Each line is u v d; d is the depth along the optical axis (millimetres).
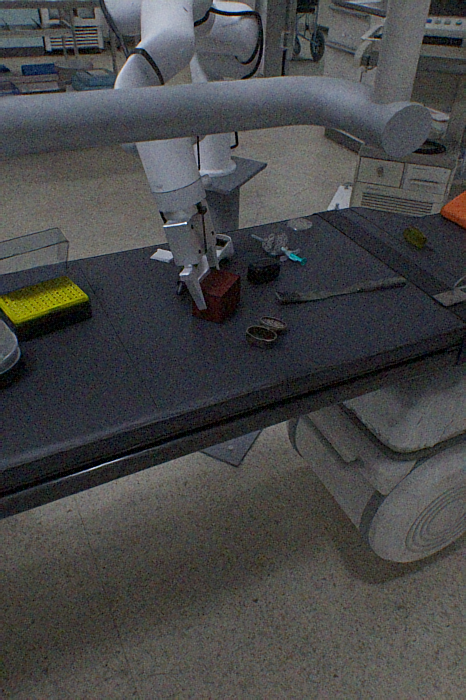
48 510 1671
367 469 1260
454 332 932
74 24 4829
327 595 1491
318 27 8141
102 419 736
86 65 4683
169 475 1783
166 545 1590
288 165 3959
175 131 492
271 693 1304
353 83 520
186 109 485
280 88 516
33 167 3773
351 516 1406
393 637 1412
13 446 696
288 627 1422
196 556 1567
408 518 1274
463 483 1286
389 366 923
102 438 716
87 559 1551
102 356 836
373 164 2455
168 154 782
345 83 521
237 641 1392
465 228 1203
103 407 752
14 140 444
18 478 687
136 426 733
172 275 1026
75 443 708
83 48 6730
